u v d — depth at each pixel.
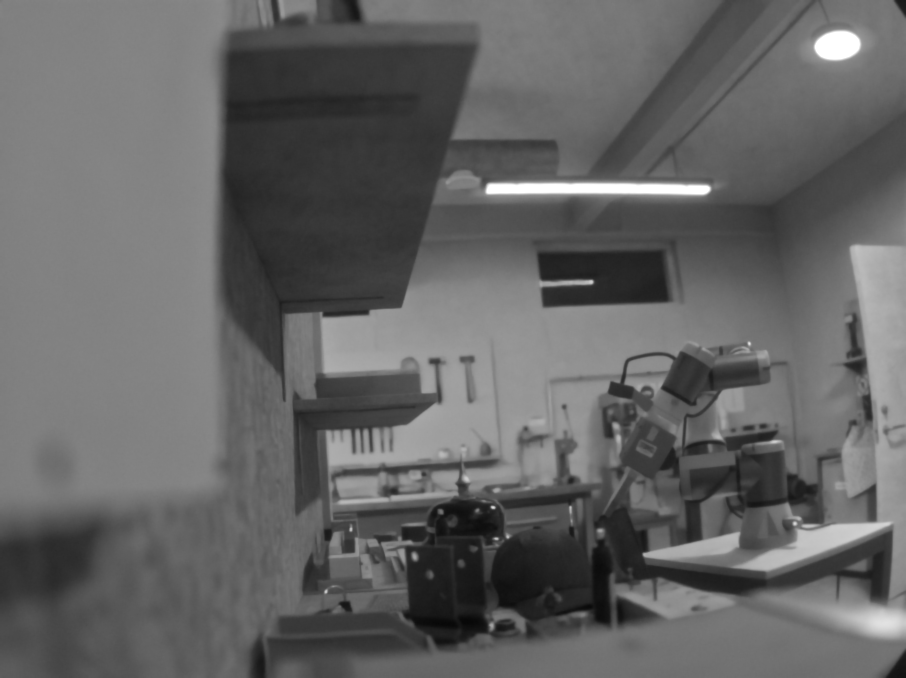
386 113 0.598
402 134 0.650
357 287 1.212
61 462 0.137
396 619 0.790
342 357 4.974
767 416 5.283
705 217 5.528
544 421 5.080
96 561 0.290
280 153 0.668
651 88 3.628
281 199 0.787
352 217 0.866
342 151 0.677
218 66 0.356
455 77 0.553
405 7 2.829
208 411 0.312
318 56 0.505
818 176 4.872
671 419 1.158
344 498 4.736
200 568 0.499
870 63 3.147
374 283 1.194
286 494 1.186
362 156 0.692
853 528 1.222
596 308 5.277
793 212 5.282
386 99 0.575
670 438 1.139
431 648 0.734
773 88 3.580
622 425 4.838
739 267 5.484
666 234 5.430
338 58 0.511
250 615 0.697
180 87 0.268
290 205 0.808
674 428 1.162
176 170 0.265
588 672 0.281
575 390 5.146
